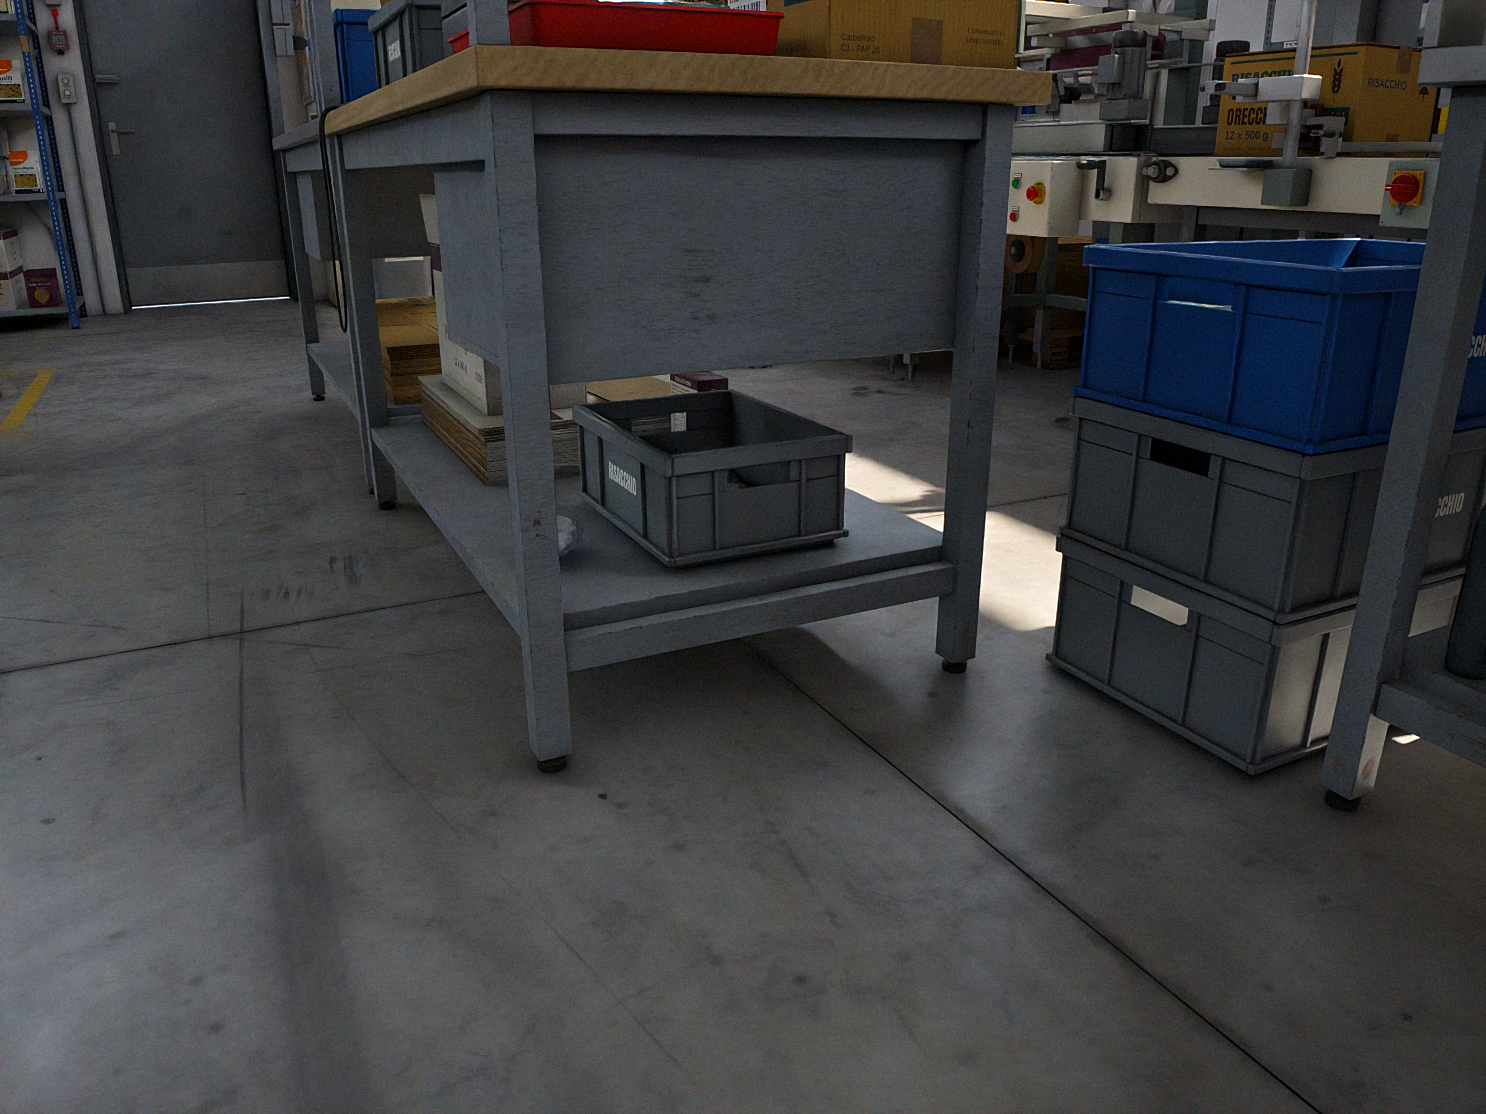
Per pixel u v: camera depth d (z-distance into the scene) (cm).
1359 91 238.5
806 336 142.1
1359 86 238.3
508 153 113.9
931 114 135.9
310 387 370.7
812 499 159.5
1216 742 141.5
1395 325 122.8
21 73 567.0
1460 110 104.0
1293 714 137.3
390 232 321.2
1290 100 232.4
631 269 128.8
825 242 139.1
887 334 147.6
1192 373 135.8
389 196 318.0
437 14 176.0
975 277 146.2
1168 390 139.7
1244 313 127.2
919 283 147.4
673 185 127.9
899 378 400.3
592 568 154.5
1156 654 148.9
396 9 179.1
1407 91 245.6
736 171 130.8
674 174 127.5
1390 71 241.0
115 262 615.3
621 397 214.9
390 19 187.9
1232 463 132.5
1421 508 116.0
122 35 603.3
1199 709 143.3
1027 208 298.6
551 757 139.0
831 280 141.2
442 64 119.7
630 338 131.4
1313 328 119.5
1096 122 300.7
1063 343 419.7
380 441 230.6
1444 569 142.7
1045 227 293.5
